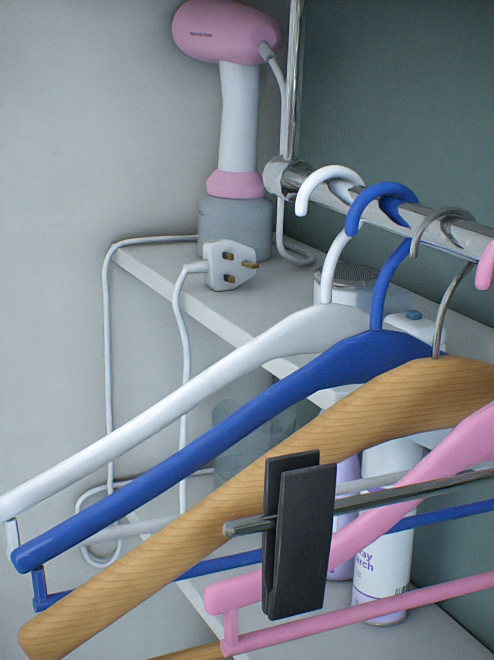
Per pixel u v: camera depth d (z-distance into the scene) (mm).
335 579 1073
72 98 1110
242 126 1075
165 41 1137
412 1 982
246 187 1086
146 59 1133
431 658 957
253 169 1098
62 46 1089
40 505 1237
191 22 1084
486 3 888
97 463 579
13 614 1265
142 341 1233
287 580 374
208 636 1411
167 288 1030
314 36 1150
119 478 1275
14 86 1079
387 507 463
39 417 1203
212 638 1415
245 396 1322
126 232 1183
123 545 1306
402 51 1004
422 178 997
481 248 470
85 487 1257
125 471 1276
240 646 449
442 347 815
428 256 1001
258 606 1028
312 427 502
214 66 1171
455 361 528
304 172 618
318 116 1160
